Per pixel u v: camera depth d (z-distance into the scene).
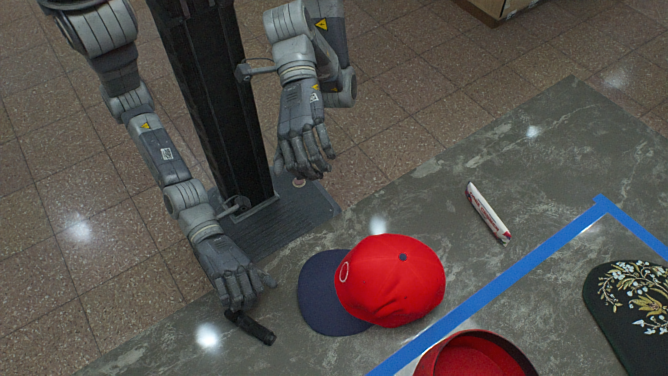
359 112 2.268
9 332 1.665
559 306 0.898
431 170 1.089
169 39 1.040
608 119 1.176
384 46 2.551
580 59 2.472
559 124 1.168
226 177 1.447
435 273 0.826
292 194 1.692
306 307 0.879
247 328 0.859
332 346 0.859
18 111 2.297
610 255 0.959
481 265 0.949
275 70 0.778
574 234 0.987
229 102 1.248
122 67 0.845
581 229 0.994
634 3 2.752
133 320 1.685
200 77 1.138
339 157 2.108
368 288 0.804
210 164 1.471
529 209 1.025
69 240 1.877
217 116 1.256
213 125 1.270
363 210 1.028
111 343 1.638
